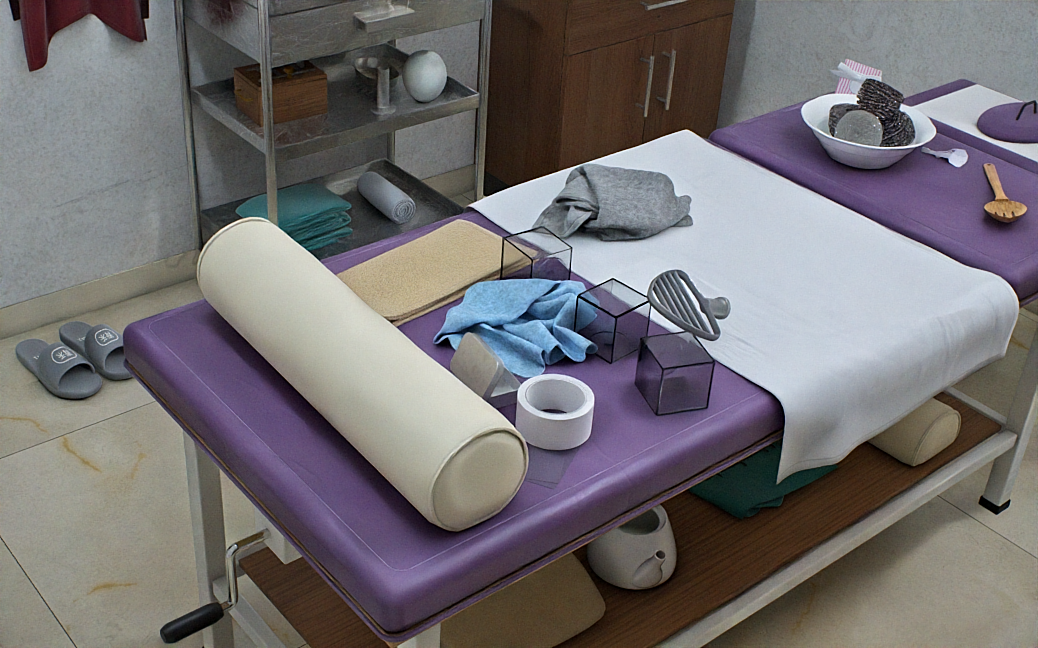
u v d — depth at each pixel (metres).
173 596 2.367
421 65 3.001
